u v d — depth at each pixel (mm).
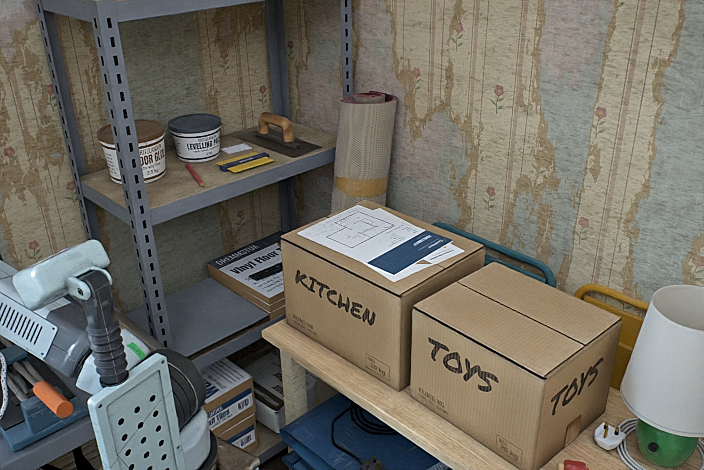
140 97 1922
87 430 1393
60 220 1876
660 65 1363
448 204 1907
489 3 1599
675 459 1282
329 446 1694
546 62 1543
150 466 893
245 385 2110
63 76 1724
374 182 1902
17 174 1756
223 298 2119
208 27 1999
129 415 838
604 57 1441
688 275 1467
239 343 1990
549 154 1617
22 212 1796
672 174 1419
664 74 1364
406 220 1702
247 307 2072
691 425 1191
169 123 1900
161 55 1925
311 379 2373
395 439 1711
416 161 1942
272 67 2165
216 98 2097
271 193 2376
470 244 1584
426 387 1446
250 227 2360
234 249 2342
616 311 1603
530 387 1216
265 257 2237
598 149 1521
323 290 1588
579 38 1468
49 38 1671
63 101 1744
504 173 1731
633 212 1511
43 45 1698
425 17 1749
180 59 1970
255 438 2219
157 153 1773
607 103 1470
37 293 750
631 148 1465
